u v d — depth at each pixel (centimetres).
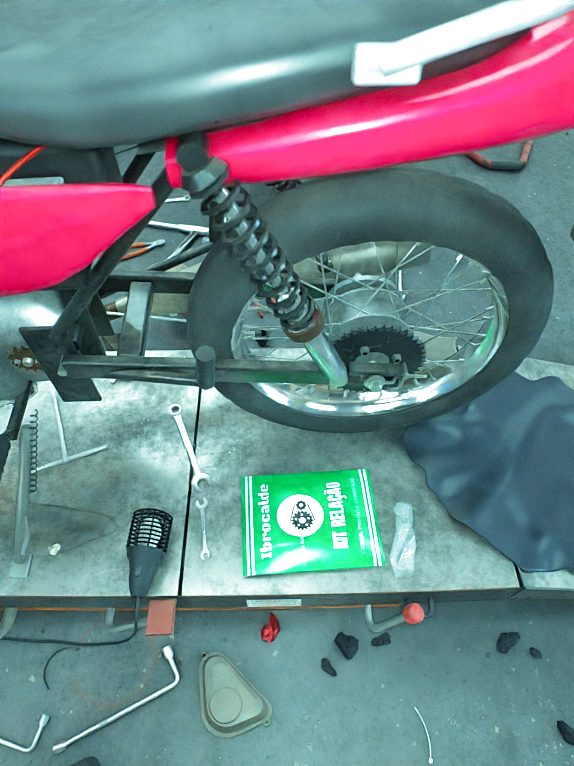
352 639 102.3
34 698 96.7
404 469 110.3
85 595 94.5
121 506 105.4
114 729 93.7
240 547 100.1
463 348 103.1
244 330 90.4
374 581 95.9
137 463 111.5
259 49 43.5
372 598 97.1
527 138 51.2
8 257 56.8
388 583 95.7
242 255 58.2
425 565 97.7
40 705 95.9
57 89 45.2
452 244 71.3
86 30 48.6
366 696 97.1
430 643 102.8
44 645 102.6
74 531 102.1
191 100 45.1
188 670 100.0
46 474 109.8
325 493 103.4
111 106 45.1
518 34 46.3
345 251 101.3
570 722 93.6
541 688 97.3
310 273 102.8
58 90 45.1
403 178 67.3
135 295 90.1
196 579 96.3
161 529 101.9
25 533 89.6
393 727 93.8
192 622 105.6
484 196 69.3
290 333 69.7
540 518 104.5
